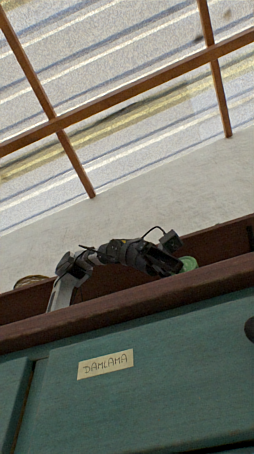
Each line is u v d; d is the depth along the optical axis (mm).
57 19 1749
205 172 1947
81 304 432
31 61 1817
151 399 299
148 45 1881
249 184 1660
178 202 1786
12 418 345
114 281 1323
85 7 1751
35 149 2080
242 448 258
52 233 2074
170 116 2123
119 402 309
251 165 1806
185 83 2030
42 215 2365
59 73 1894
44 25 1751
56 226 2135
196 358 315
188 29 1874
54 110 1968
